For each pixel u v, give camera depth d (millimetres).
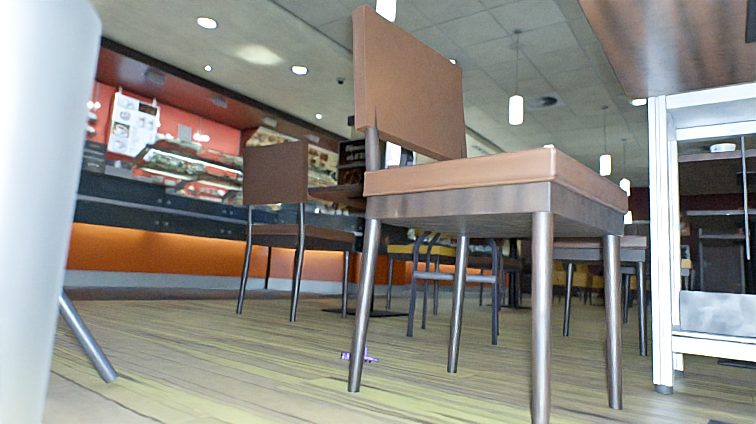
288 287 5549
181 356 1238
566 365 1480
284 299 3811
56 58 382
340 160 6103
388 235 5923
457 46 5779
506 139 9382
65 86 393
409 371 1230
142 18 5319
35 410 387
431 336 1999
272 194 2380
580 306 6222
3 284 345
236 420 753
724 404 1082
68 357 1138
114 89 7125
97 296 2952
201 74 6787
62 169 396
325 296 4670
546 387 721
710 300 1181
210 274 4887
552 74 6373
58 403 782
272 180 2381
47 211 380
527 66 6181
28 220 362
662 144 1236
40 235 374
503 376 1243
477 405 937
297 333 1828
